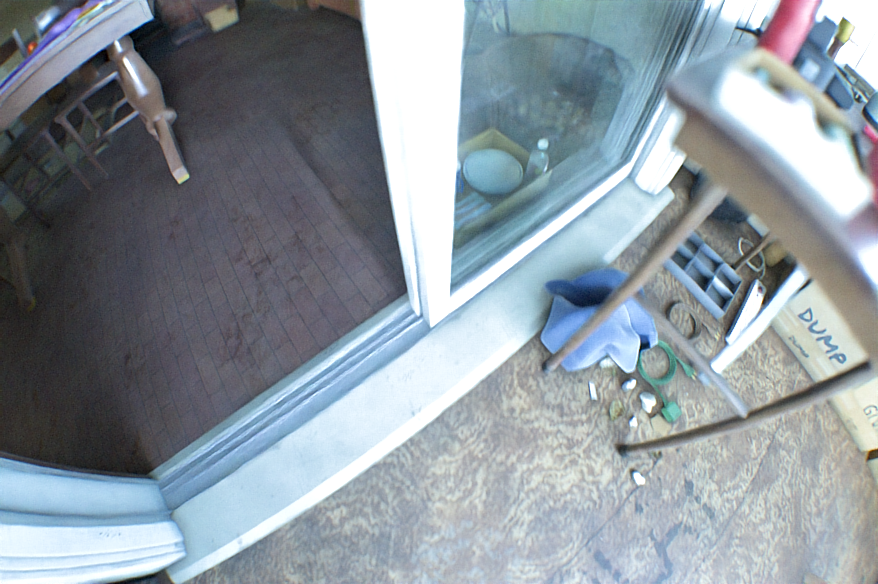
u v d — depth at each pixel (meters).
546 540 0.612
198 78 1.632
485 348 0.829
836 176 0.130
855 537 0.419
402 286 0.925
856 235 0.135
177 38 2.168
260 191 1.105
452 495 0.669
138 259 0.965
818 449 0.627
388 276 0.939
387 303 0.899
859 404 0.564
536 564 0.585
